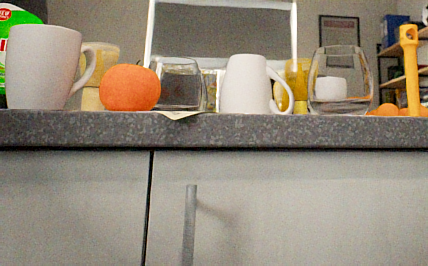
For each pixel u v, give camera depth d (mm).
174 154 561
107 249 521
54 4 4323
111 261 518
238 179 568
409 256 583
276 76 748
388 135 599
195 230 543
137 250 526
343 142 586
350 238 575
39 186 524
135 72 607
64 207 524
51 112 530
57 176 531
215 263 538
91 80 699
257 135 567
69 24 4301
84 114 535
